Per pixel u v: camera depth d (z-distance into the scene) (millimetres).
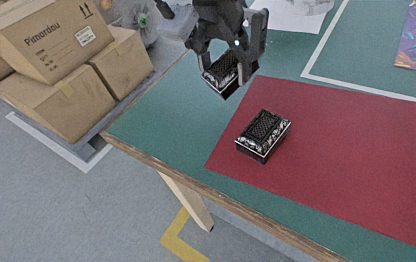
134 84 1513
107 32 1305
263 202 308
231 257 939
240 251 948
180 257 968
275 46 530
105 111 1391
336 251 260
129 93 1501
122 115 462
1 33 919
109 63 1308
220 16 278
